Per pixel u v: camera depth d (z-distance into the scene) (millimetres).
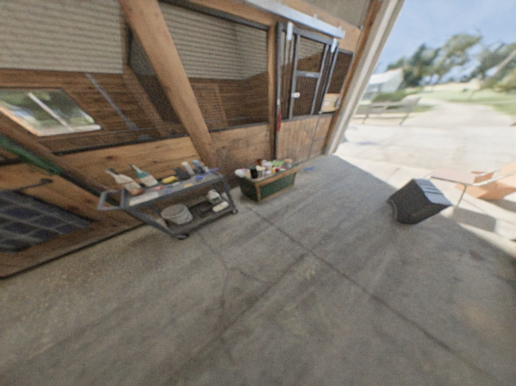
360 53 2129
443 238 1290
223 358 752
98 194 1216
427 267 1081
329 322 847
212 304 968
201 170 1324
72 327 912
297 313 894
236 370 714
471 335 762
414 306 884
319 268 1131
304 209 1790
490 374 653
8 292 1136
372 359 715
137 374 725
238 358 748
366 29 1941
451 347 731
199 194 2016
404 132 5391
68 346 835
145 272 1203
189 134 1410
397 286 985
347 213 1670
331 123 2987
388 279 1027
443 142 3901
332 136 3191
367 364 702
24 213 953
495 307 854
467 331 776
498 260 1089
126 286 1113
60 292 1108
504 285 947
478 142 3684
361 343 765
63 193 1079
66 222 1132
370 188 2111
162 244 1456
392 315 855
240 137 1825
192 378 702
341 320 851
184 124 1327
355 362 710
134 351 798
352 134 5751
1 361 800
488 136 4110
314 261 1184
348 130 6643
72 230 1181
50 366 770
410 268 1083
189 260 1274
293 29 1328
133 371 735
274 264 1186
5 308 1036
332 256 1212
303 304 933
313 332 814
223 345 794
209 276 1136
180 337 835
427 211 1255
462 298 902
